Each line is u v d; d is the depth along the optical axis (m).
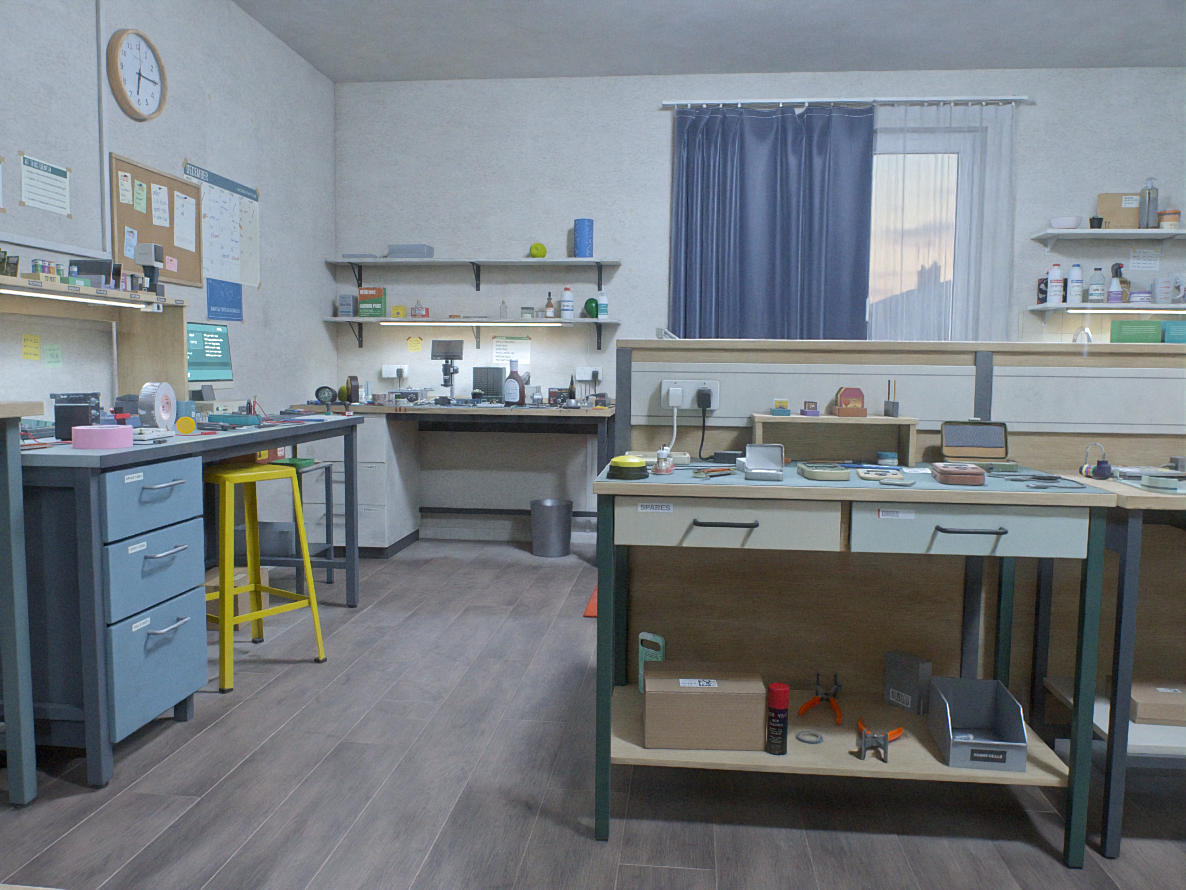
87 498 2.001
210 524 3.670
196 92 3.598
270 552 3.753
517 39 4.293
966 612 2.255
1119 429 2.179
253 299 4.112
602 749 1.851
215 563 3.680
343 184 5.021
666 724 1.920
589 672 2.908
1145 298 4.423
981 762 1.837
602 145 4.858
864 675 2.305
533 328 4.979
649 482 1.783
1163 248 4.586
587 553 4.764
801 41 4.274
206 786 2.088
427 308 4.913
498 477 5.070
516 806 2.014
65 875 1.713
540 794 2.072
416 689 2.736
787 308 4.721
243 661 2.971
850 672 2.308
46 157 2.764
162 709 2.264
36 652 2.079
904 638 2.286
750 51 4.420
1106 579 2.223
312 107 4.702
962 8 3.851
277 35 4.263
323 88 4.836
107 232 3.042
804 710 2.121
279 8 3.936
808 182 4.641
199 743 2.324
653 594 2.343
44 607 2.067
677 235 4.702
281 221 4.377
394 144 4.973
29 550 2.059
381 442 4.462
